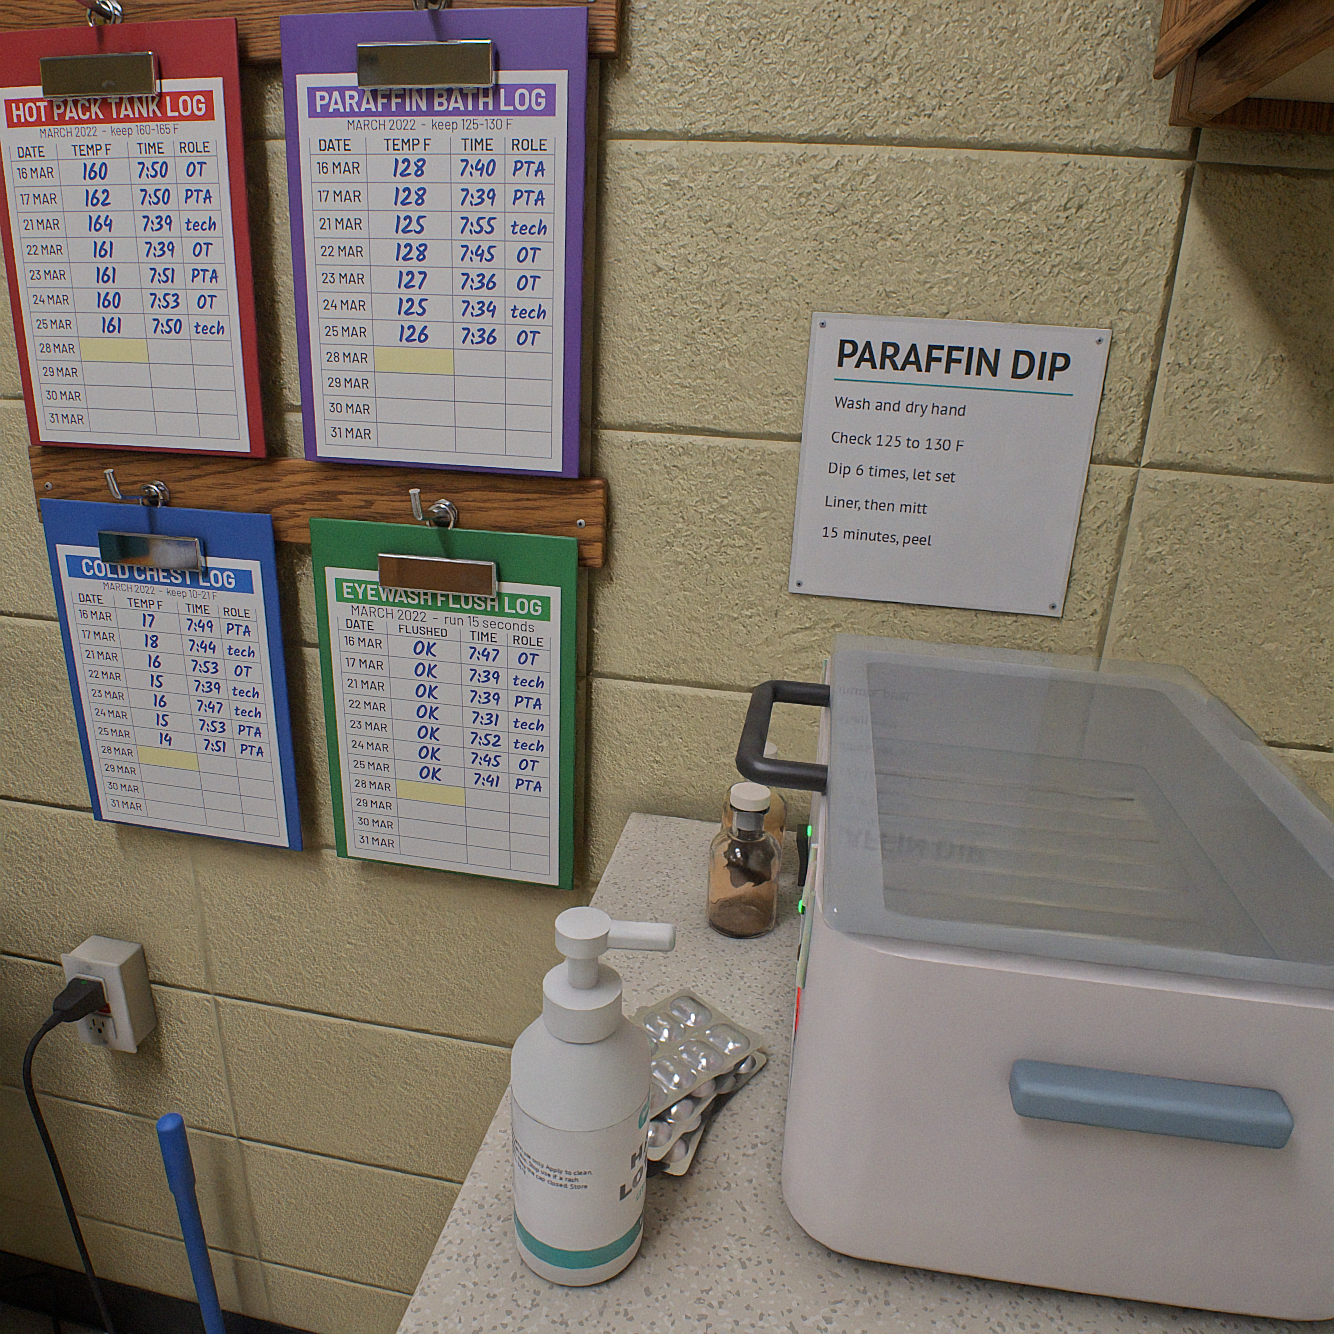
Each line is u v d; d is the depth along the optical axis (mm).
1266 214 604
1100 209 620
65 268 723
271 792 852
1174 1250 371
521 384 694
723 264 673
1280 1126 326
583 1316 386
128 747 863
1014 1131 364
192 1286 1170
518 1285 397
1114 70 592
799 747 784
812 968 383
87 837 949
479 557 745
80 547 803
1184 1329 387
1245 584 682
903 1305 396
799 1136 405
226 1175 1084
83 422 764
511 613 755
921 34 604
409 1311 383
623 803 829
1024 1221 378
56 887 980
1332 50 459
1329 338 621
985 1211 380
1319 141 584
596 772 824
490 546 741
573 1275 392
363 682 798
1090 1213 372
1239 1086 341
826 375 682
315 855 905
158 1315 1200
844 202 646
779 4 612
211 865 932
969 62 605
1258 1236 362
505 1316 384
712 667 774
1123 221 620
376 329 698
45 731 914
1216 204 607
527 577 744
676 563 751
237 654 810
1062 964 345
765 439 708
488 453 715
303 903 927
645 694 792
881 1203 387
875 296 663
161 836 931
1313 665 692
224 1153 1072
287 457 771
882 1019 358
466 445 716
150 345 732
